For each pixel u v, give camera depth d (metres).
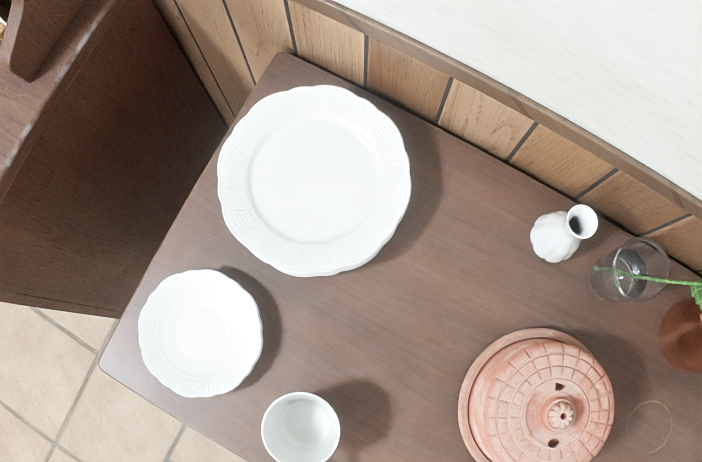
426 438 0.690
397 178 0.693
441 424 0.693
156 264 0.730
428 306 0.717
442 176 0.744
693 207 0.581
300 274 0.685
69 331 1.532
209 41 0.908
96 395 1.500
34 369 1.512
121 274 1.224
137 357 0.711
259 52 0.850
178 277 0.699
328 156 0.710
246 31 0.799
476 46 0.558
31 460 1.468
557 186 0.744
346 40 0.676
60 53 0.696
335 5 0.612
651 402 0.690
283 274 0.726
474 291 0.719
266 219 0.697
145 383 0.705
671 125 0.490
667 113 0.478
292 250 0.683
